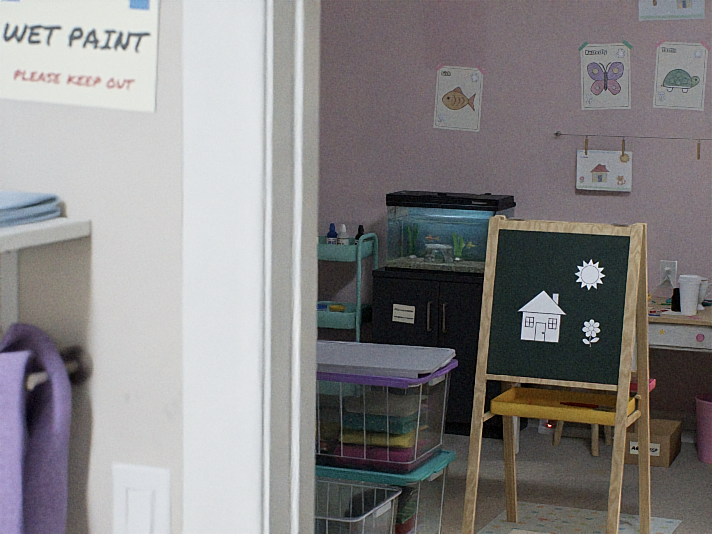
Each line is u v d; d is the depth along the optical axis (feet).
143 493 6.200
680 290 23.164
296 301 6.090
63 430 6.095
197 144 5.919
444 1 25.507
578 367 18.790
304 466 6.212
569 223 19.152
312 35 6.042
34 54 6.175
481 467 23.260
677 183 24.534
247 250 5.917
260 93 5.838
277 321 6.009
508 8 25.158
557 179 25.180
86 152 6.149
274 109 5.880
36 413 6.100
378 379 18.394
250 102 5.849
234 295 5.962
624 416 18.554
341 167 26.423
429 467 18.845
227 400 6.013
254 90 5.840
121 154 6.097
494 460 23.652
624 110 24.696
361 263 26.483
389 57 25.928
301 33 5.966
